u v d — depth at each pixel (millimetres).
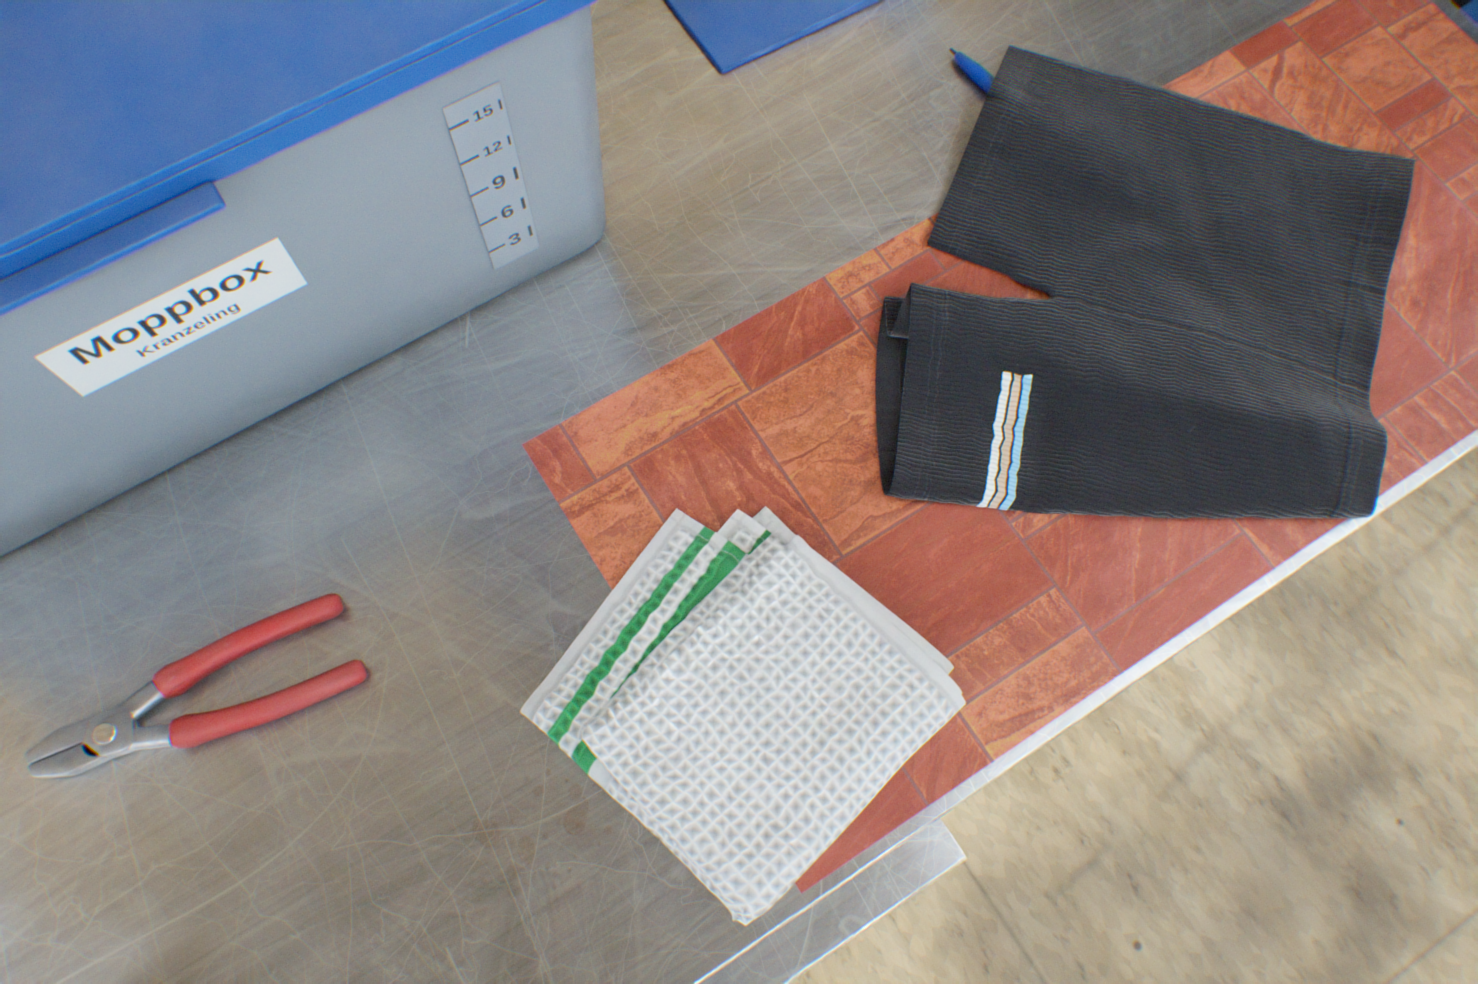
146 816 612
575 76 584
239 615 650
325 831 611
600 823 615
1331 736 1538
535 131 603
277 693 623
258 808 614
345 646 645
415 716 633
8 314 505
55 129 484
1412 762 1528
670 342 715
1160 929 1450
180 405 630
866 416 698
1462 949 1448
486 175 610
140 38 501
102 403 591
